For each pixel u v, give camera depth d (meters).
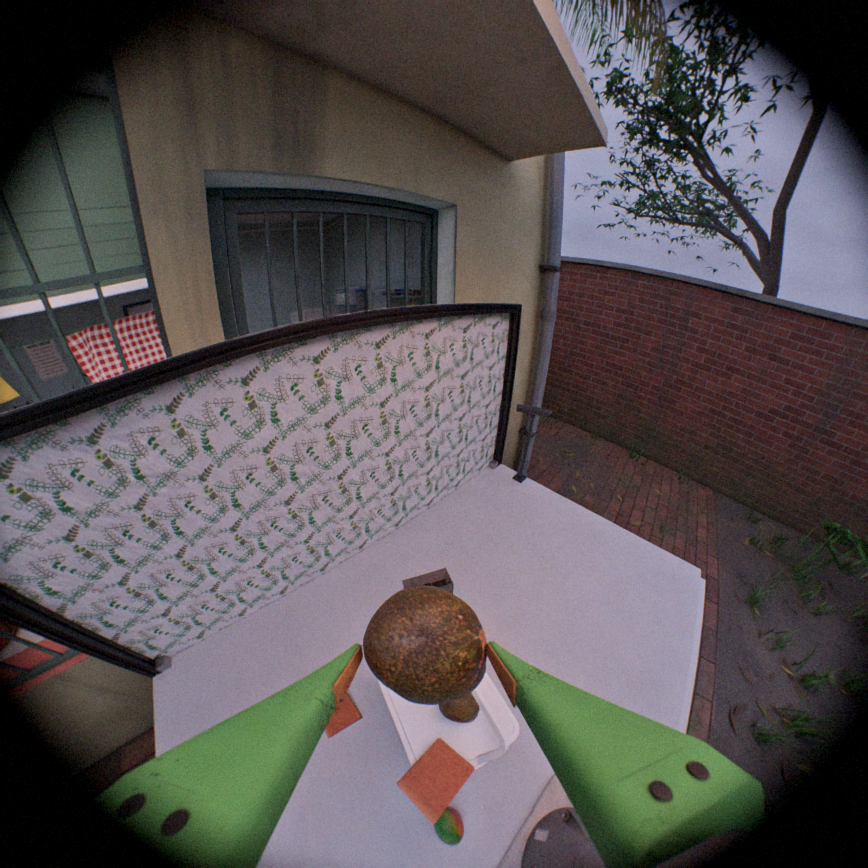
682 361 2.135
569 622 0.733
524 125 0.610
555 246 1.335
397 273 2.326
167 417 0.389
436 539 1.093
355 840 0.224
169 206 0.306
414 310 0.729
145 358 0.618
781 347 1.307
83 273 0.281
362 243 2.529
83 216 0.236
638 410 2.718
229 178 0.385
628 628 0.666
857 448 0.953
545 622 0.747
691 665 0.491
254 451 0.577
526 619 0.765
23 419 0.169
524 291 1.437
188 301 0.433
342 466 0.807
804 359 1.176
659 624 0.647
